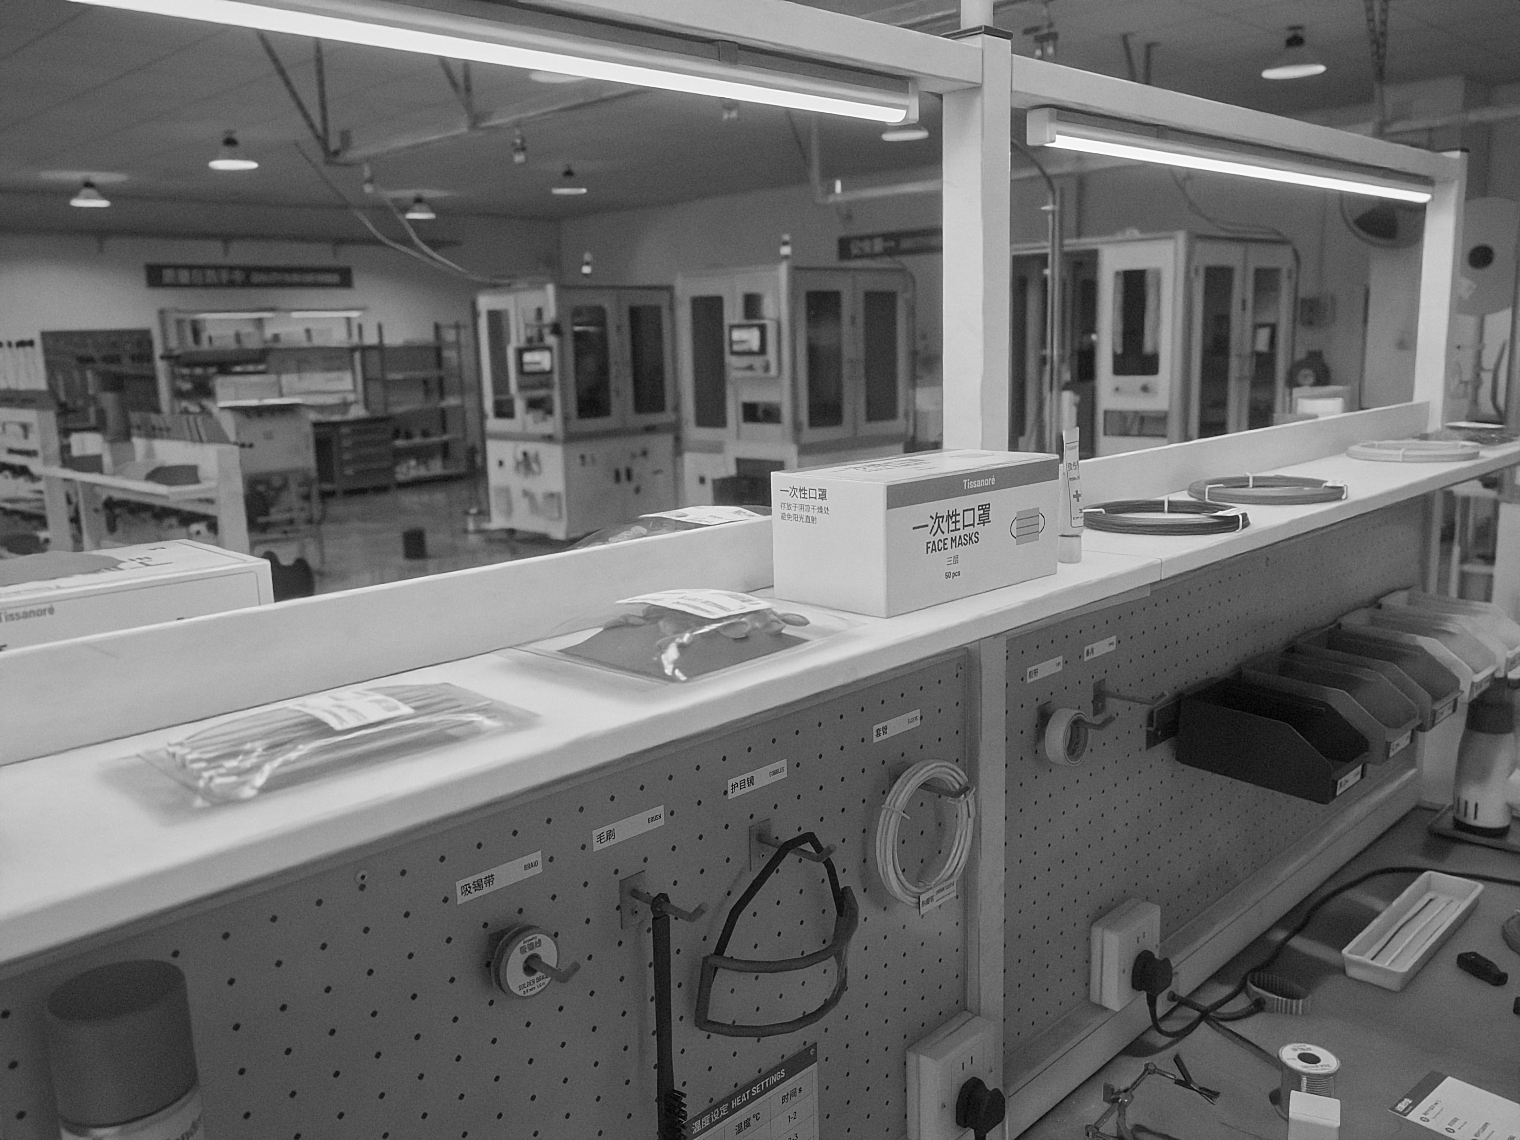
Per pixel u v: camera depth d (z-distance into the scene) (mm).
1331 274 9404
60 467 5660
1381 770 1882
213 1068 639
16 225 11522
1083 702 1226
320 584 8476
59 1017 530
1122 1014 1323
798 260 13050
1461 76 8070
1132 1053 1334
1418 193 1720
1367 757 1301
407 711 565
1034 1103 1210
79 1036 526
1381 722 1447
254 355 13205
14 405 6912
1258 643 1508
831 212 12647
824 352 7747
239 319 13053
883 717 1002
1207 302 5910
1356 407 9425
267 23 604
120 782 533
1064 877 1237
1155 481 1289
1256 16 6348
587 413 9368
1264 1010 1408
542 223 15558
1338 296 9393
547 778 564
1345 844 1755
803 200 12879
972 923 1121
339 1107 693
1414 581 1893
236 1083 649
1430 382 1862
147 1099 540
